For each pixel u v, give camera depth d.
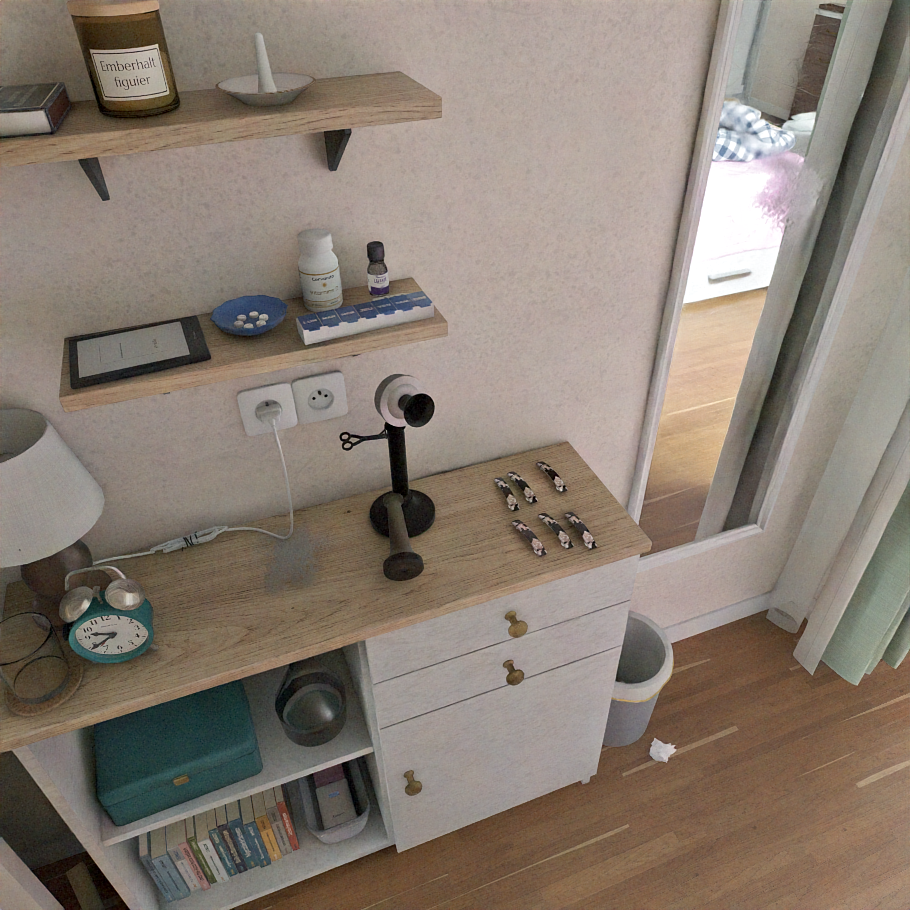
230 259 0.950
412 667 1.126
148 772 1.137
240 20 0.803
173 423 1.057
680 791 1.639
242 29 0.808
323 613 1.041
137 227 0.887
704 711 1.795
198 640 1.007
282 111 0.740
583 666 1.311
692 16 0.984
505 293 1.133
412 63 0.892
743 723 1.768
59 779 1.039
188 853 1.315
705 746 1.722
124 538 1.142
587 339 1.247
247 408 1.076
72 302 0.910
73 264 0.885
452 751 1.318
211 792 1.212
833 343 1.489
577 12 0.927
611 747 1.724
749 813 1.598
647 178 1.105
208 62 0.815
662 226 1.167
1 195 0.817
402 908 1.460
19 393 0.952
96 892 1.480
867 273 1.404
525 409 1.289
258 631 1.017
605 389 1.331
